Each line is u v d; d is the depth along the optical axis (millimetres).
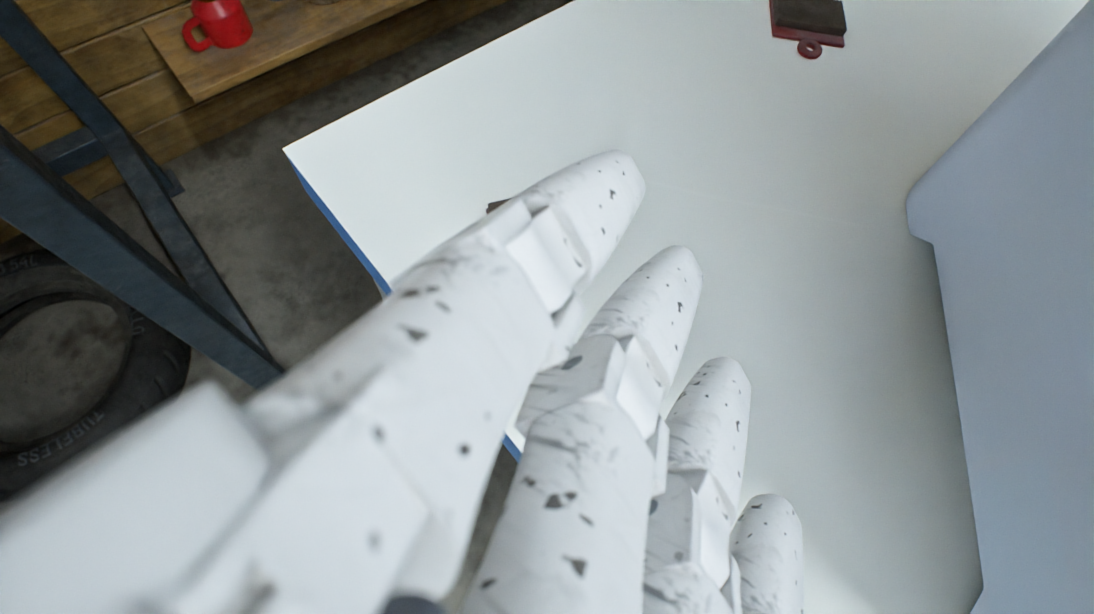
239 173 1129
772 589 75
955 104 316
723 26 325
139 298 525
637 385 66
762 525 84
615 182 76
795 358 242
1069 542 165
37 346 952
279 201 1111
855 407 236
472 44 1332
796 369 240
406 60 1293
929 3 352
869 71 321
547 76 296
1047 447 178
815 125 299
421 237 250
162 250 1046
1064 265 182
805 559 209
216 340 649
